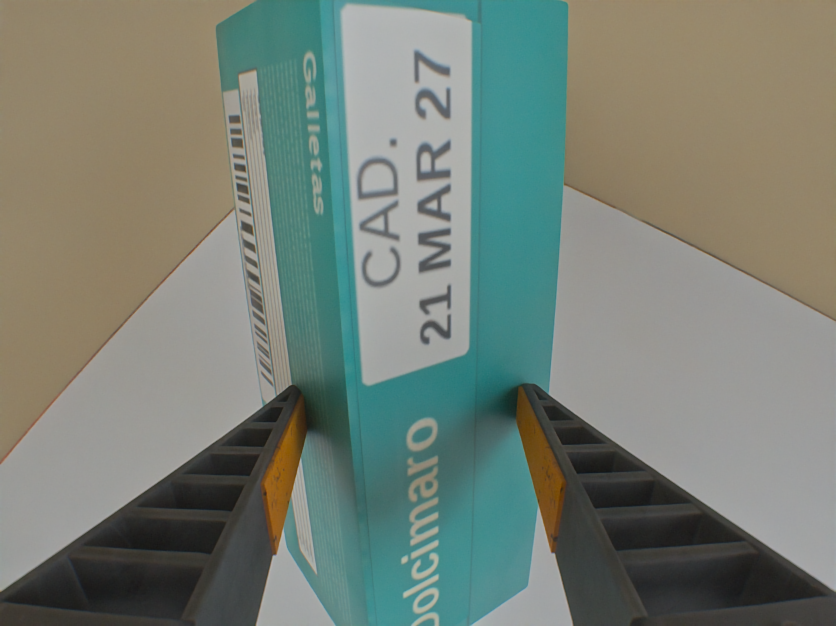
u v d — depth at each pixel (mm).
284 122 119
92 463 322
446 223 124
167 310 385
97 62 253
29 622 70
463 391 144
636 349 415
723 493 361
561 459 117
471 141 121
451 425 145
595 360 405
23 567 285
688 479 364
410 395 133
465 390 144
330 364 127
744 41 332
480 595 181
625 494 110
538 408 142
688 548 88
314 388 142
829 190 376
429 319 130
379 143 109
